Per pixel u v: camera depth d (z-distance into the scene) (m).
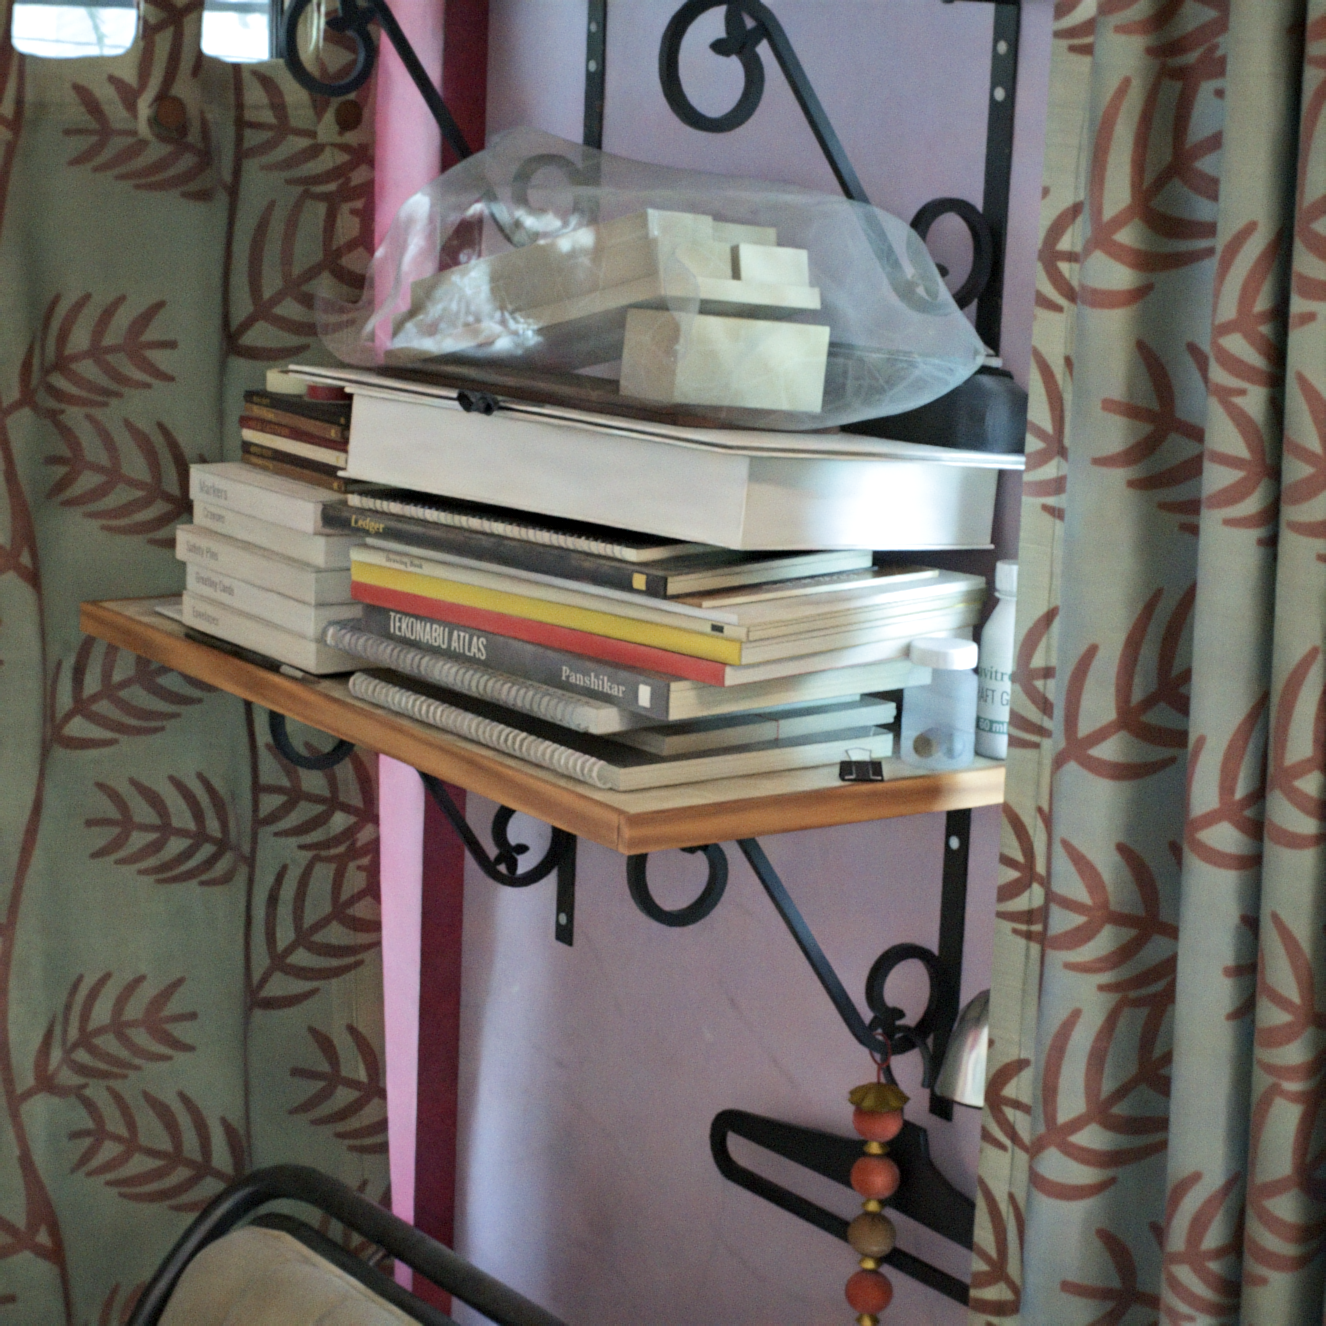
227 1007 2.481
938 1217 2.079
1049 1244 1.855
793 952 2.244
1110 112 1.714
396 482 2.011
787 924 2.019
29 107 2.319
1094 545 1.759
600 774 1.861
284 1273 2.259
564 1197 2.515
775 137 2.183
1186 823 1.720
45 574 2.373
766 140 2.192
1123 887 1.802
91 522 2.399
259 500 2.139
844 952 2.196
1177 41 1.723
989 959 2.072
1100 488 1.752
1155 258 1.737
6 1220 2.407
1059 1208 1.847
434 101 2.272
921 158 2.061
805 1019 2.239
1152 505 1.760
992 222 2.006
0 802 2.366
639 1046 2.411
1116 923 1.806
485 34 2.463
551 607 1.924
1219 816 1.700
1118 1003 1.819
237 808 2.490
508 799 1.891
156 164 2.367
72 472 2.390
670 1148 2.389
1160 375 1.752
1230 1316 1.765
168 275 2.383
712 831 1.827
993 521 2.033
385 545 2.027
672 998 2.370
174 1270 2.414
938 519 1.976
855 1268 2.216
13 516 2.340
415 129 2.487
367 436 2.032
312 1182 2.377
